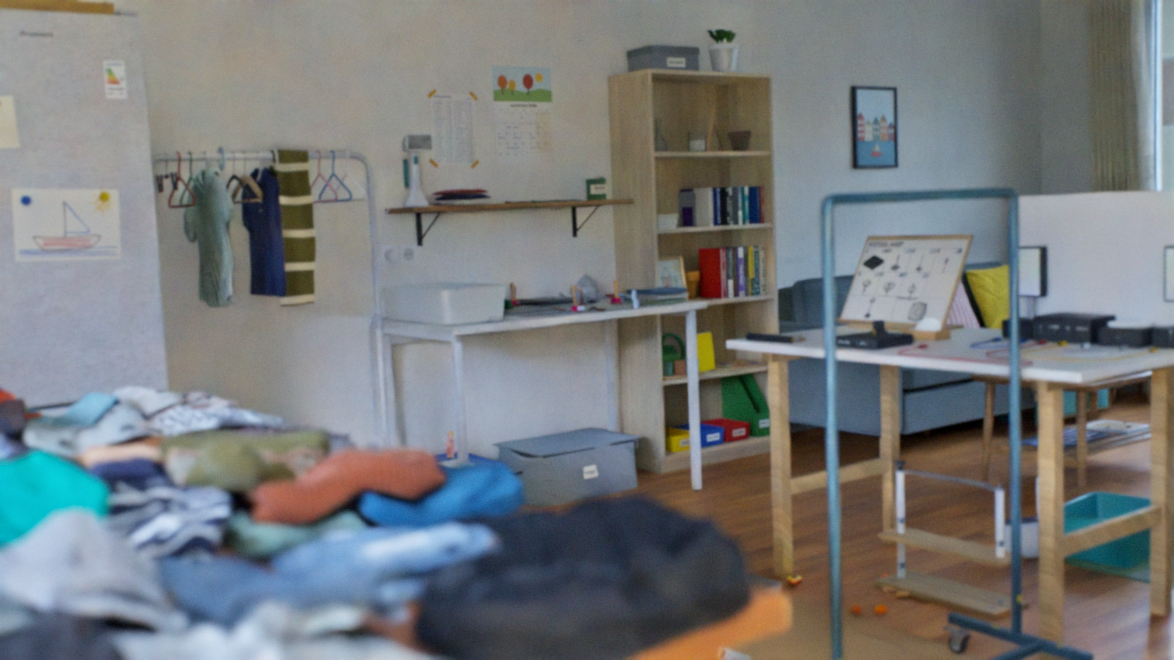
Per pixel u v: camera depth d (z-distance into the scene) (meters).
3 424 2.321
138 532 1.536
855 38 6.402
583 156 5.434
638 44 5.576
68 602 1.181
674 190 5.735
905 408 5.466
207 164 4.181
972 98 6.991
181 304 4.436
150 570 1.319
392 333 4.771
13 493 1.549
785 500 3.825
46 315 3.562
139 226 3.702
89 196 3.612
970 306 6.613
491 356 5.216
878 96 6.506
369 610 1.199
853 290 4.133
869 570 3.882
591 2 5.411
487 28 5.111
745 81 5.780
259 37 4.547
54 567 1.225
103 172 3.632
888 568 3.894
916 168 6.743
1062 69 7.238
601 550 1.306
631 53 5.433
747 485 5.140
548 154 5.320
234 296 4.133
